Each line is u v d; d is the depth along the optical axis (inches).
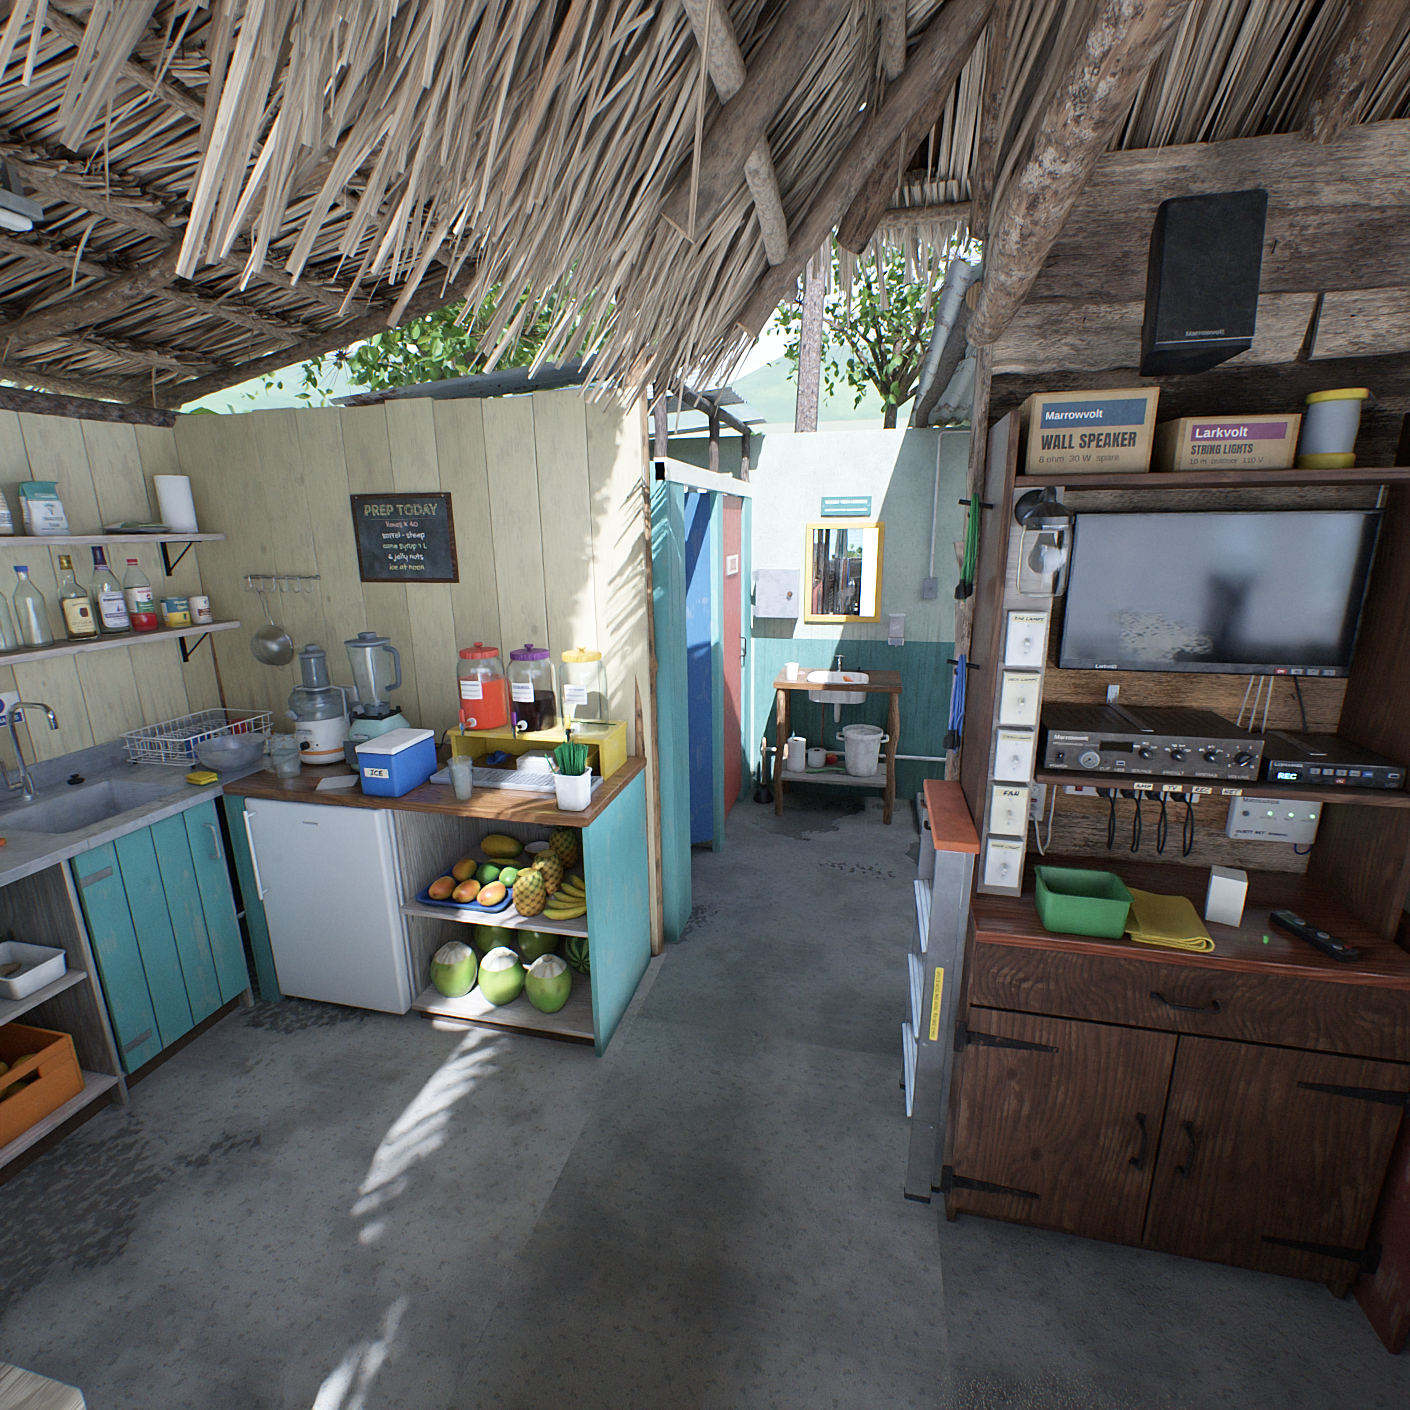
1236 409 64.74
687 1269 67.63
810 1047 96.20
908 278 86.02
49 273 83.52
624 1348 61.16
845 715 180.51
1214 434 56.30
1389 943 59.83
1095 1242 69.64
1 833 82.41
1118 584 64.96
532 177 35.51
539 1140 82.01
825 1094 88.23
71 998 84.94
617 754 101.15
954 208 70.38
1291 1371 58.79
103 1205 74.59
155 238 80.72
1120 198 62.64
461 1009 99.32
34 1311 64.42
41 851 77.63
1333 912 64.66
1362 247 59.35
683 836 121.64
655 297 52.85
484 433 101.49
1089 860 75.20
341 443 107.08
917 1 53.76
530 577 105.22
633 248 45.81
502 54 30.66
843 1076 91.07
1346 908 65.14
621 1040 97.84
